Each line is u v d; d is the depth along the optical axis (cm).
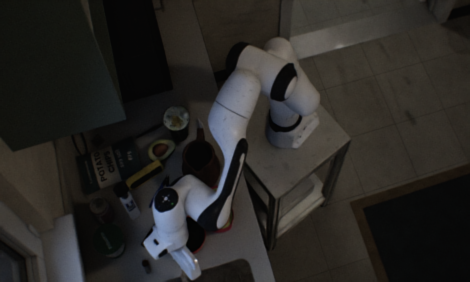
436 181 290.9
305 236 281.9
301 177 216.5
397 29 331.3
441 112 307.8
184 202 156.7
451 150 298.3
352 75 319.2
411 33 330.0
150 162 201.8
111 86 132.2
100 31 156.5
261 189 266.3
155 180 198.9
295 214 271.3
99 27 157.1
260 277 183.7
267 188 215.1
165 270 185.6
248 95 152.7
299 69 179.1
